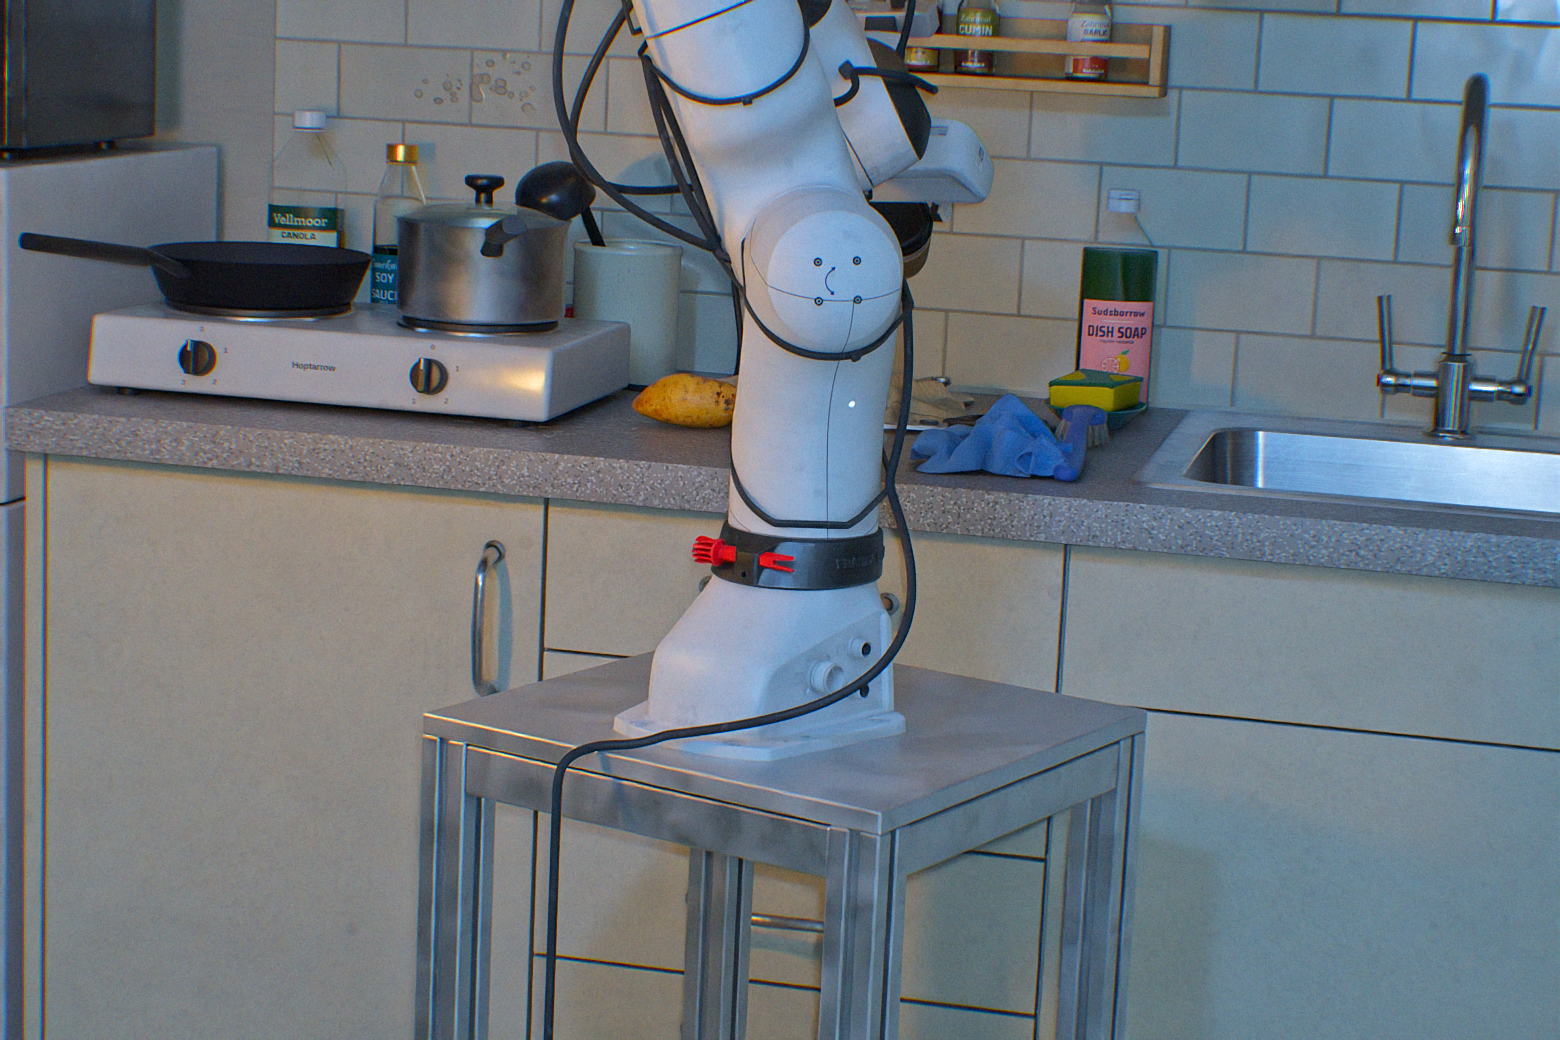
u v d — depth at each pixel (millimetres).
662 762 2118
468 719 2212
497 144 3314
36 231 2954
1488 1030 2628
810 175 2222
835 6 2533
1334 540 2553
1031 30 3149
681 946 2792
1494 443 3021
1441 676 2590
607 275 3129
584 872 2803
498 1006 2845
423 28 3313
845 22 2538
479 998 2264
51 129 3019
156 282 3224
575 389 2902
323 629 2826
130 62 3176
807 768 2120
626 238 3296
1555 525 2577
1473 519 2587
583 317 3152
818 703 2122
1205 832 2659
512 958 2834
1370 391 3135
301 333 2879
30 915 2947
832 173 2226
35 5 2965
